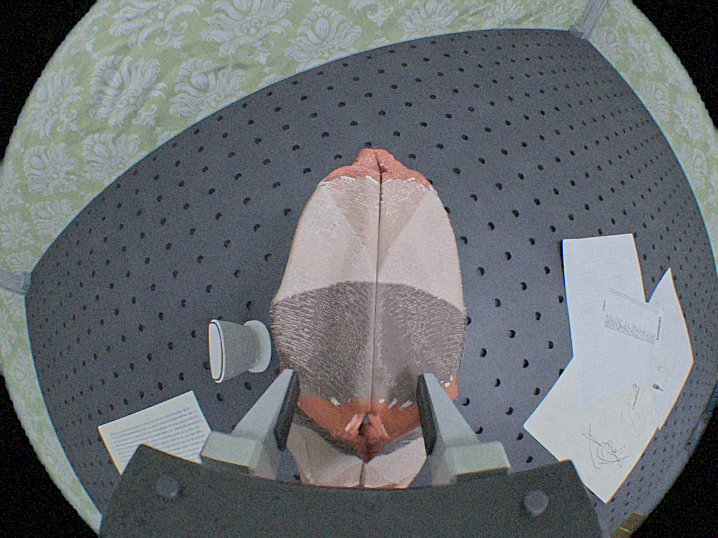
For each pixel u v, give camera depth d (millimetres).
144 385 368
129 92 310
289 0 318
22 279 372
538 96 471
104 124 324
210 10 268
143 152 443
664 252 401
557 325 381
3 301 271
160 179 441
